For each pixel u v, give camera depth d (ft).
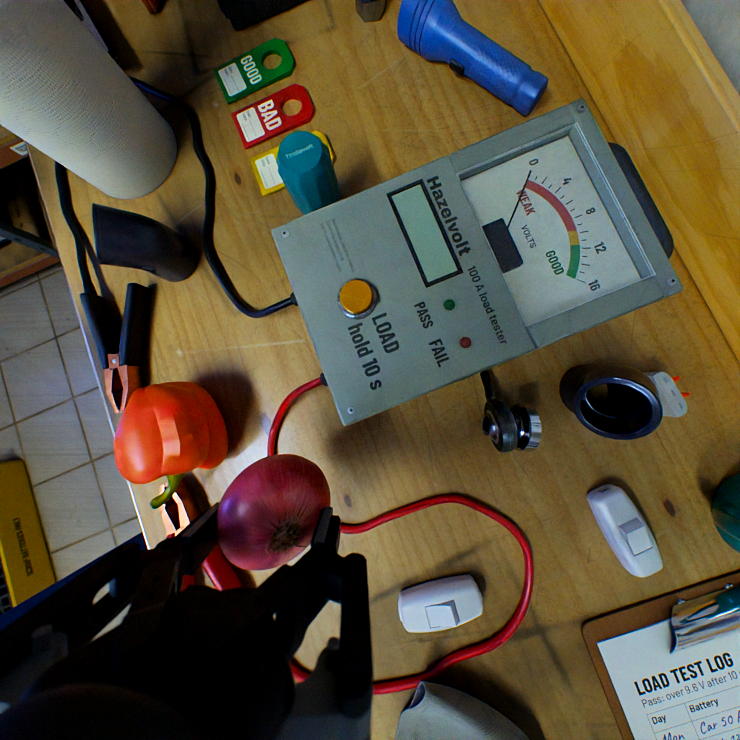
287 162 0.707
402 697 0.835
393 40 1.014
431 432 0.893
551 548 0.843
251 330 0.958
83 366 4.155
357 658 0.312
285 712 0.276
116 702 0.205
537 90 0.869
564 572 0.835
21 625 0.331
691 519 0.826
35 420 4.132
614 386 0.838
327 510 0.594
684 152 0.778
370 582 0.867
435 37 0.896
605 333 0.885
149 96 1.058
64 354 4.190
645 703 0.781
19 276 4.075
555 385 0.881
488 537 0.856
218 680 0.288
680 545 0.822
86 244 1.024
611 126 0.926
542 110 0.958
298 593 0.397
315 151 0.705
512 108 0.965
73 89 0.720
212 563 0.840
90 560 3.911
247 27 1.057
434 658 0.837
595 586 0.827
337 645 0.324
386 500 0.884
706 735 0.766
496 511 0.861
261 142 1.014
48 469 4.057
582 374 0.789
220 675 0.293
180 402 0.745
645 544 0.765
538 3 0.991
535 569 0.841
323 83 1.018
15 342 4.256
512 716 0.813
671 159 0.811
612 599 0.822
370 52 1.016
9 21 0.595
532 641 0.825
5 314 4.305
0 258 3.944
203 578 0.899
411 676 0.838
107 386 0.905
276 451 0.918
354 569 0.436
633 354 0.874
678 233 0.866
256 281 0.971
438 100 0.984
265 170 0.987
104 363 0.906
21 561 3.662
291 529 0.539
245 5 0.988
